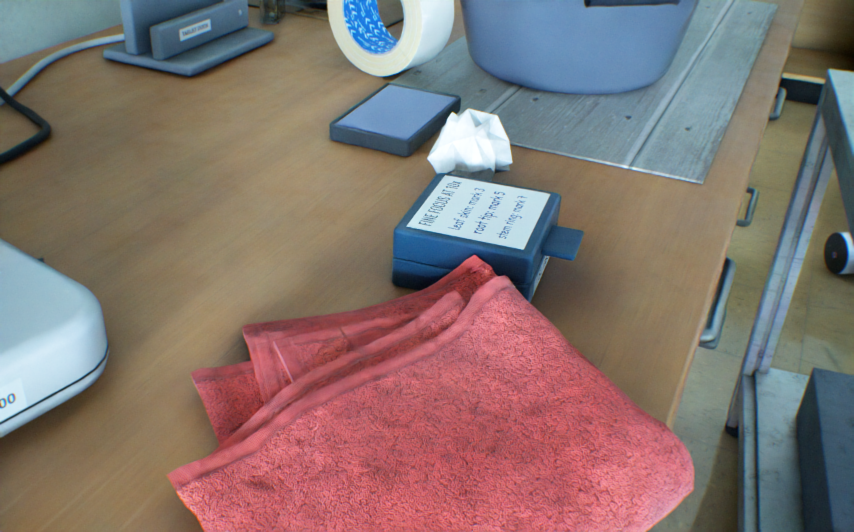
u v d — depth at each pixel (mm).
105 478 376
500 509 328
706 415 1615
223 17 905
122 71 843
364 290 515
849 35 3294
